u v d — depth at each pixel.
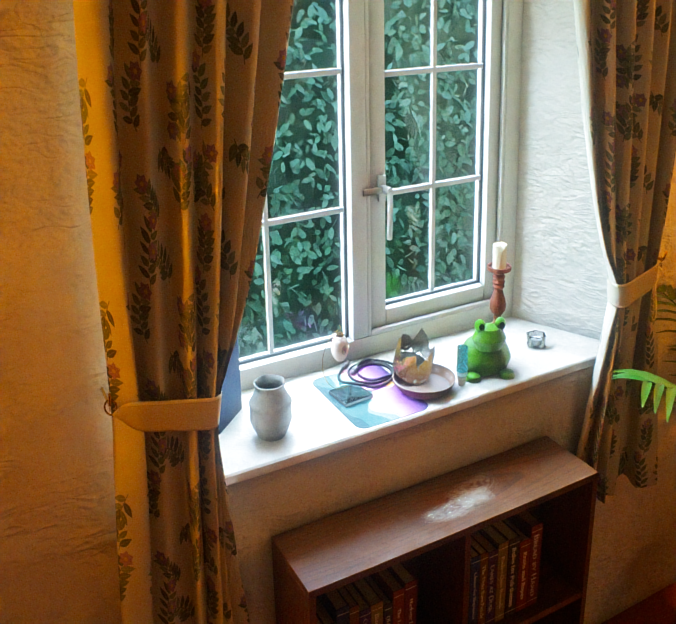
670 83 2.134
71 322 1.621
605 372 2.332
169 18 1.453
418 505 2.081
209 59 1.501
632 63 1.997
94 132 1.442
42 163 1.517
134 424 1.627
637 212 2.165
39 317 1.587
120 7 1.431
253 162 1.629
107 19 1.383
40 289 1.575
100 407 1.697
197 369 1.716
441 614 2.166
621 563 2.741
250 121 1.557
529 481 2.161
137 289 1.601
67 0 1.466
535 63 2.391
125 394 1.620
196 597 1.821
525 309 2.614
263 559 1.999
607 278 2.246
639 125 2.092
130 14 1.421
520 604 2.233
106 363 1.611
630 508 2.687
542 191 2.479
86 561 1.767
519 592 2.217
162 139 1.546
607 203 2.130
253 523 1.958
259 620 2.039
